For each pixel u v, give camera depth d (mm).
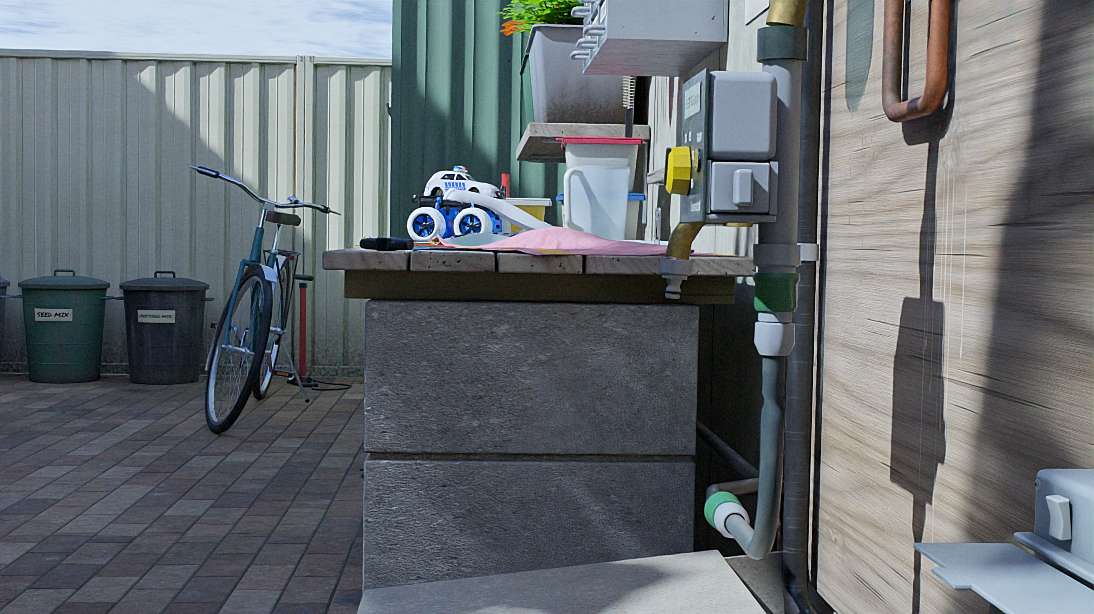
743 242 1799
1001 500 861
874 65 1151
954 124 956
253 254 5685
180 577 3208
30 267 7586
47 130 7533
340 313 7677
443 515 1588
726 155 903
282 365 7668
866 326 1163
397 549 1587
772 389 955
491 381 1582
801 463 1301
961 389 934
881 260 1123
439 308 1574
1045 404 797
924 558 1005
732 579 1226
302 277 7211
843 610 1221
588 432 1591
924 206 1017
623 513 1599
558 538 1597
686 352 1593
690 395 1596
